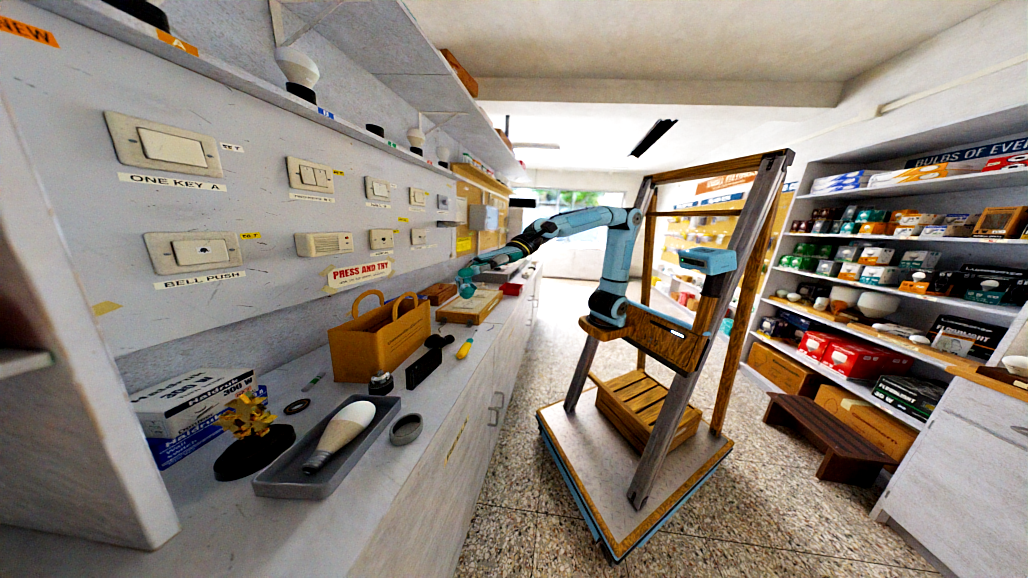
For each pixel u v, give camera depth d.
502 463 0.957
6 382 0.193
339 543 0.248
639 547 0.702
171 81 0.306
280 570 0.227
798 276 1.542
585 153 3.333
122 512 0.223
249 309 0.412
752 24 1.161
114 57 0.268
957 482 0.670
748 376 1.640
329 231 0.535
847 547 0.757
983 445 0.637
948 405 0.703
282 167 0.435
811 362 1.274
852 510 0.863
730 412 1.307
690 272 3.086
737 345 0.835
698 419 0.985
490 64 1.570
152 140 0.293
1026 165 0.746
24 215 0.161
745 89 1.589
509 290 1.127
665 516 0.735
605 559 0.697
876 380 1.107
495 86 1.718
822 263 1.267
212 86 0.341
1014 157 0.767
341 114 0.594
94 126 0.261
